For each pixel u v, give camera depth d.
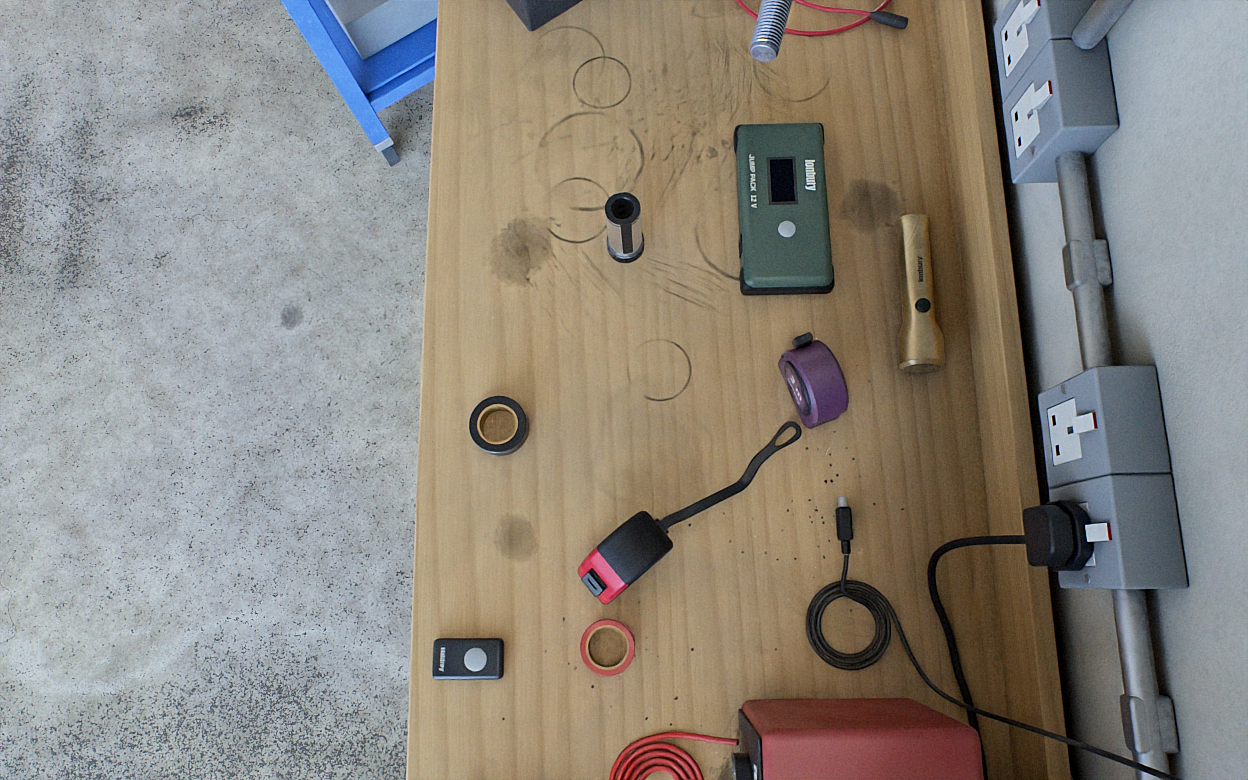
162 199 1.734
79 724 1.518
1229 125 0.480
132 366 1.660
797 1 0.873
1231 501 0.484
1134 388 0.550
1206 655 0.509
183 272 1.698
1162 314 0.546
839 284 0.810
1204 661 0.511
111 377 1.656
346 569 1.561
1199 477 0.512
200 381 1.648
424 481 0.783
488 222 0.835
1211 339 0.499
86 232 1.725
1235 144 0.475
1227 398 0.486
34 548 1.589
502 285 0.821
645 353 0.802
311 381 1.640
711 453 0.779
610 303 0.813
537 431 0.789
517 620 0.753
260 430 1.623
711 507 0.769
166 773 1.495
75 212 1.735
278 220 1.715
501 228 0.833
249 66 1.794
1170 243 0.536
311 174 1.735
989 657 0.733
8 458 1.628
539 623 0.752
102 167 1.755
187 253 1.707
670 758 0.725
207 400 1.639
